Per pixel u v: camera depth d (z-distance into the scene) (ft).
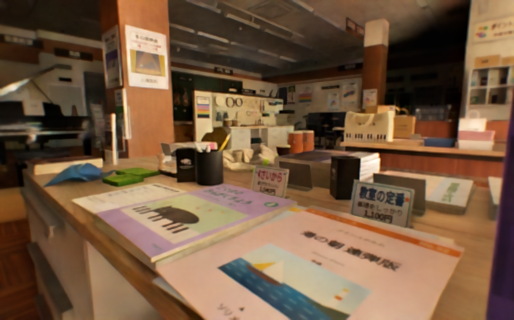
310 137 16.033
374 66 24.042
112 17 8.284
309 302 0.759
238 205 1.676
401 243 1.124
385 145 6.613
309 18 23.373
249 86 28.999
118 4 7.906
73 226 1.727
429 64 32.518
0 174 14.463
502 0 17.070
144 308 1.844
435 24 24.605
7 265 5.379
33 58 27.035
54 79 28.504
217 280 0.865
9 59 25.743
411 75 34.912
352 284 0.842
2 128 11.799
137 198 2.007
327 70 41.713
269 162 3.186
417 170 14.442
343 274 0.897
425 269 0.927
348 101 26.676
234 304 0.751
